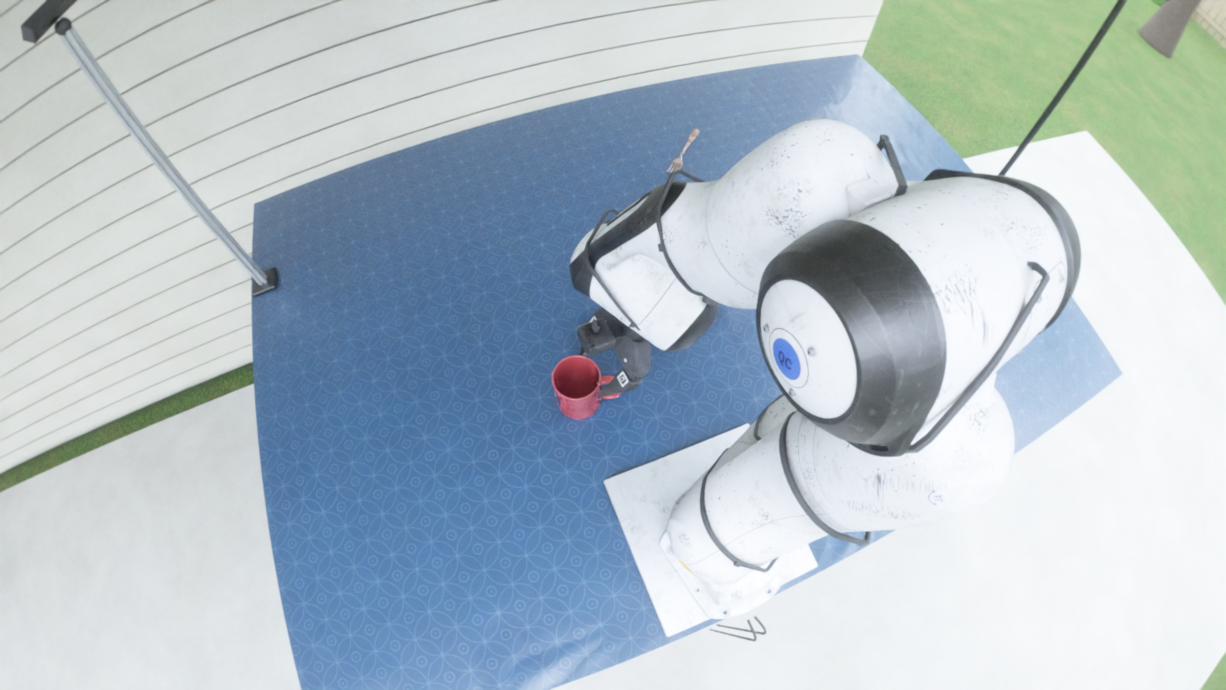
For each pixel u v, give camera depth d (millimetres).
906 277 194
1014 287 206
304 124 1238
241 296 1641
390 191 1183
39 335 1268
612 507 866
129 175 1071
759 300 254
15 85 698
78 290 1243
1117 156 2792
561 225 1133
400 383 960
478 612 783
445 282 1064
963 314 198
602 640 768
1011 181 248
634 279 585
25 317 1182
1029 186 242
